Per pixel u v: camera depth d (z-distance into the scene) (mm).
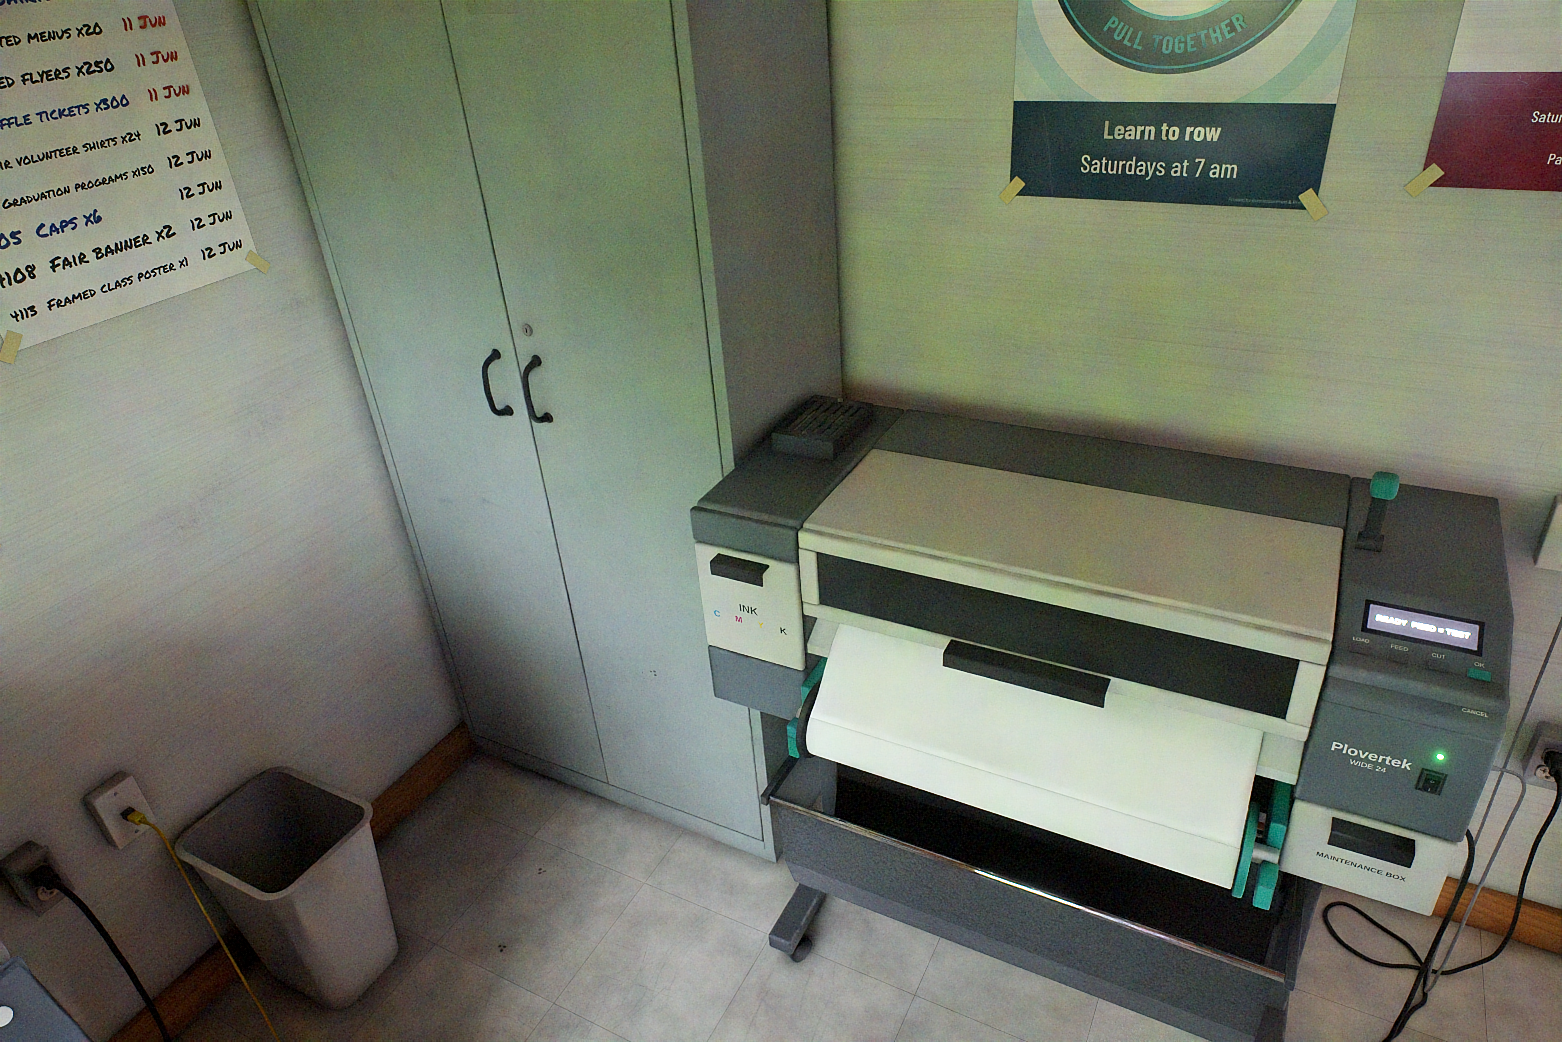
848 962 1950
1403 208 1430
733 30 1423
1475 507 1383
